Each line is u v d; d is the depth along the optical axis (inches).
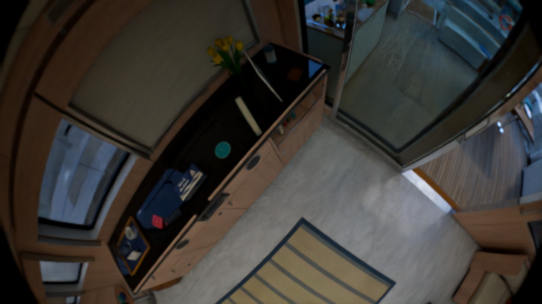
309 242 55.68
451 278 32.12
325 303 45.13
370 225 53.33
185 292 54.03
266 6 35.73
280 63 41.96
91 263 27.60
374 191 57.33
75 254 20.85
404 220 50.48
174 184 35.78
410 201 52.33
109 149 89.50
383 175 58.51
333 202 59.31
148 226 33.27
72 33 8.18
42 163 10.22
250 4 32.21
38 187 9.42
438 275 35.91
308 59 40.90
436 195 49.59
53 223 15.38
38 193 9.37
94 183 83.38
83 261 22.73
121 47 17.84
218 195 33.81
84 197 82.43
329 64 56.75
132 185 35.91
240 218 63.38
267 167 49.08
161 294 54.08
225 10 28.64
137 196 36.81
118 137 25.29
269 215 61.97
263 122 36.75
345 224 55.59
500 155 40.42
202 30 28.31
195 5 23.21
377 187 57.56
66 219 79.62
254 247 58.49
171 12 20.90
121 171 33.68
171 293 54.13
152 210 34.56
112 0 10.50
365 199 57.12
